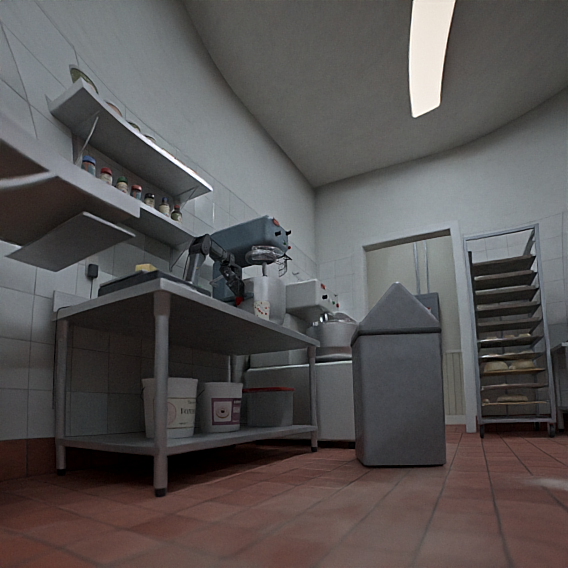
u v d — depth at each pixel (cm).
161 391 114.2
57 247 112.1
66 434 153.9
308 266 408.6
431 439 155.7
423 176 373.3
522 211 324.1
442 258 508.0
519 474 127.8
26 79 153.1
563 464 146.4
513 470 136.2
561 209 311.3
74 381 159.3
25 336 139.8
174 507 100.2
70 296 155.0
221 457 201.9
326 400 237.5
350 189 415.6
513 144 333.8
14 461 132.9
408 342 160.5
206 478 142.2
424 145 355.8
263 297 208.2
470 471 142.1
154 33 216.9
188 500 108.0
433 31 257.2
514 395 267.5
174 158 202.9
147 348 198.6
